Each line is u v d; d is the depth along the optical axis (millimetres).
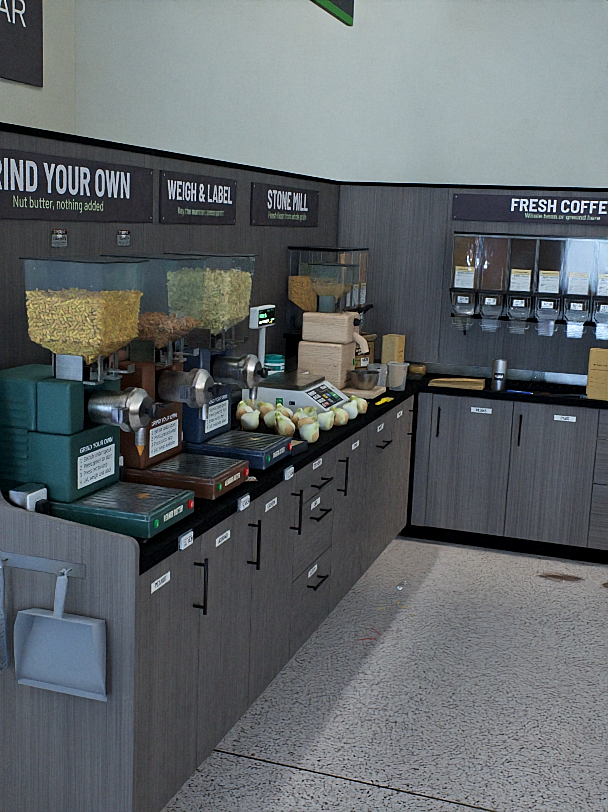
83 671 2582
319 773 3288
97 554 2560
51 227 3213
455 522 5628
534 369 5854
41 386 2705
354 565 4682
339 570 4441
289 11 6061
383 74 5937
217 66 6258
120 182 3572
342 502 4384
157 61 6380
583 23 5547
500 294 5496
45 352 3246
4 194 2946
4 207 2952
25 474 2764
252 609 3429
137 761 2692
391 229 6000
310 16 6025
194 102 6342
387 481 5160
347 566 4564
